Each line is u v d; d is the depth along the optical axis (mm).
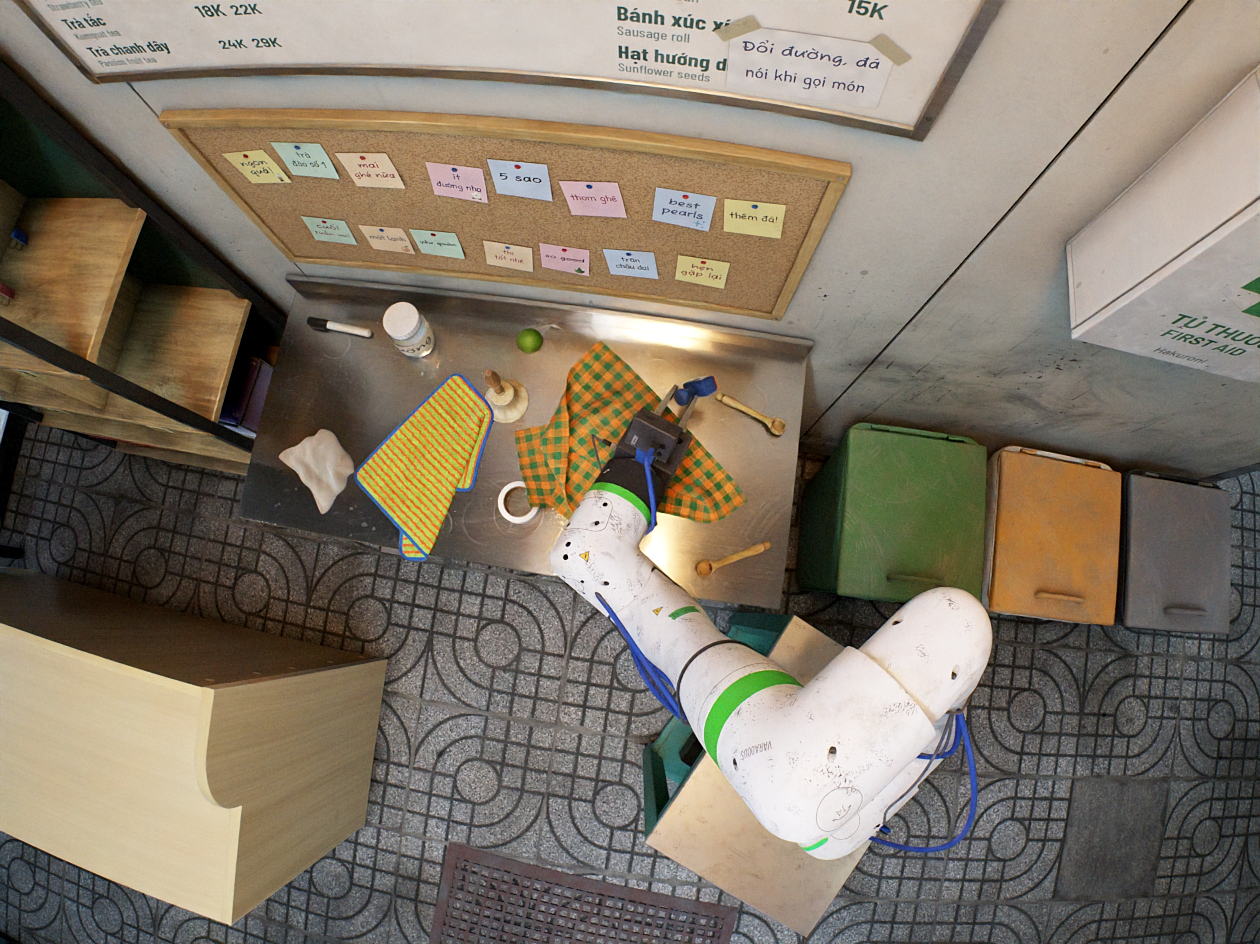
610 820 1855
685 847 1114
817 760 578
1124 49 487
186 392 1276
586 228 961
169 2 567
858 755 575
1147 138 579
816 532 1754
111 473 2056
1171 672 1920
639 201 874
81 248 941
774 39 568
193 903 1116
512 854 1833
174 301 1317
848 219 853
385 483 1236
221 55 651
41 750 1170
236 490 2045
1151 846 1804
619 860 1831
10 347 907
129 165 907
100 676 1206
